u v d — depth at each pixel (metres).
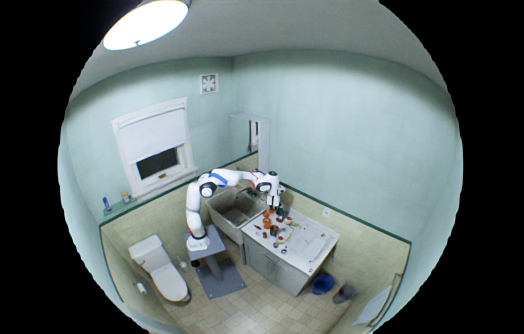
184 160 1.653
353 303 1.278
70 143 0.584
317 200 1.496
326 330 1.035
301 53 1.088
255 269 1.891
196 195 1.141
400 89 0.697
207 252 1.324
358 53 0.789
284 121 1.462
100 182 0.972
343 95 1.021
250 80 1.540
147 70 1.019
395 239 0.992
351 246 1.364
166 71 1.159
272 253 1.385
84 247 0.399
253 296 1.637
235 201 2.292
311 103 1.222
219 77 1.584
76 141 0.657
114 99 0.889
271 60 1.293
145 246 1.365
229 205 2.274
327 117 1.176
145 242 1.413
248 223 1.685
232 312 1.402
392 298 0.497
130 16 0.105
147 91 1.108
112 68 0.582
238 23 0.502
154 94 1.170
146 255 1.315
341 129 1.132
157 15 0.167
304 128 1.352
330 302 1.441
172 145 1.432
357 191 1.193
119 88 0.886
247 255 1.854
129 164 1.149
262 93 1.507
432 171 0.665
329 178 1.347
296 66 1.170
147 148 1.256
